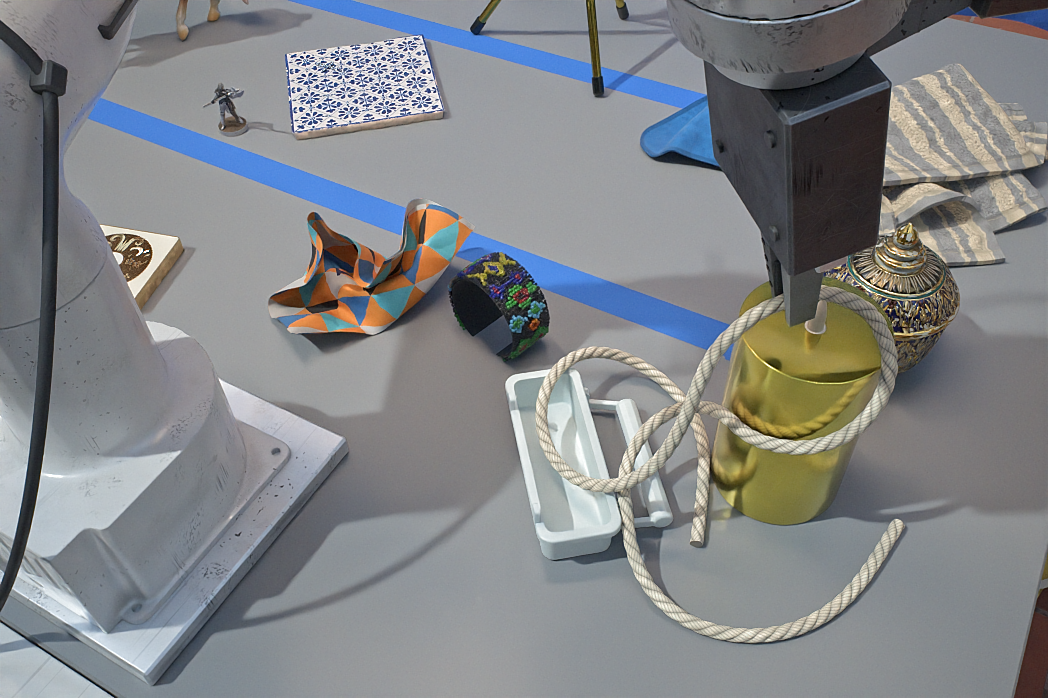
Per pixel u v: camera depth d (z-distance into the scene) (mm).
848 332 469
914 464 566
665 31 900
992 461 566
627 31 902
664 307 659
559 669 490
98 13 417
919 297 553
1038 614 1374
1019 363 615
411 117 809
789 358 459
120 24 426
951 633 496
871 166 331
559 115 815
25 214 374
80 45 403
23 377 424
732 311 655
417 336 649
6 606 524
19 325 404
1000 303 651
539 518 511
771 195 350
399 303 643
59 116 388
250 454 563
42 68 370
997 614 502
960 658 487
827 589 515
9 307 395
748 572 523
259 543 531
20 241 378
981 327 637
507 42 896
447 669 492
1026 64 843
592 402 591
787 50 286
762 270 680
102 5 419
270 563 536
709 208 727
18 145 365
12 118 362
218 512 526
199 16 947
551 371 576
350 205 744
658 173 758
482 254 701
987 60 850
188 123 825
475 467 575
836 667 486
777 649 493
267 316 666
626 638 500
